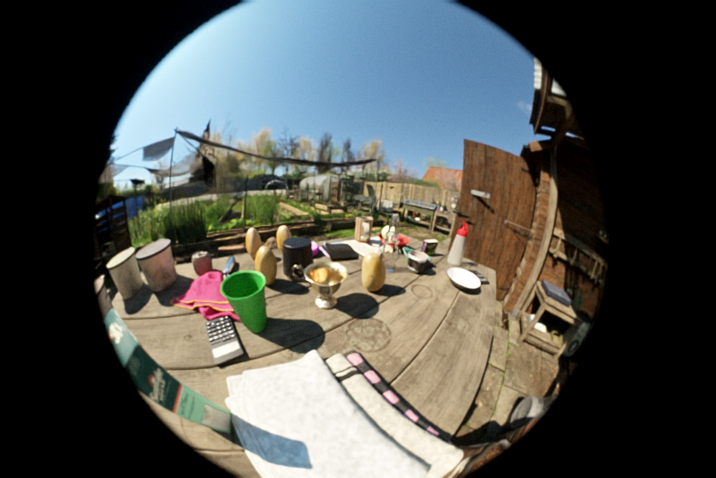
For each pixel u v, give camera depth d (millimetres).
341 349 220
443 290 404
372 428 68
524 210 940
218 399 67
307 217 4605
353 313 311
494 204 1190
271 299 314
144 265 123
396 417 83
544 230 659
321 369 143
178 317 152
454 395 110
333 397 103
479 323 252
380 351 219
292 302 319
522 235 1010
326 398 101
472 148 1164
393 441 51
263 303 215
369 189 11108
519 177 887
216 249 1948
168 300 169
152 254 149
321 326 267
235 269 396
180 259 1422
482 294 366
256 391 95
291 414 74
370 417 87
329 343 230
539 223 713
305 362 164
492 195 1181
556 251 496
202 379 80
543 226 666
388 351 219
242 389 93
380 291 397
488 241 1321
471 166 1243
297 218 4401
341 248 583
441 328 262
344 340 240
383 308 332
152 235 1059
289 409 79
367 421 77
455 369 158
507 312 1056
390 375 172
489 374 478
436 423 73
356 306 334
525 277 890
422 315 307
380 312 319
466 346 200
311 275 321
